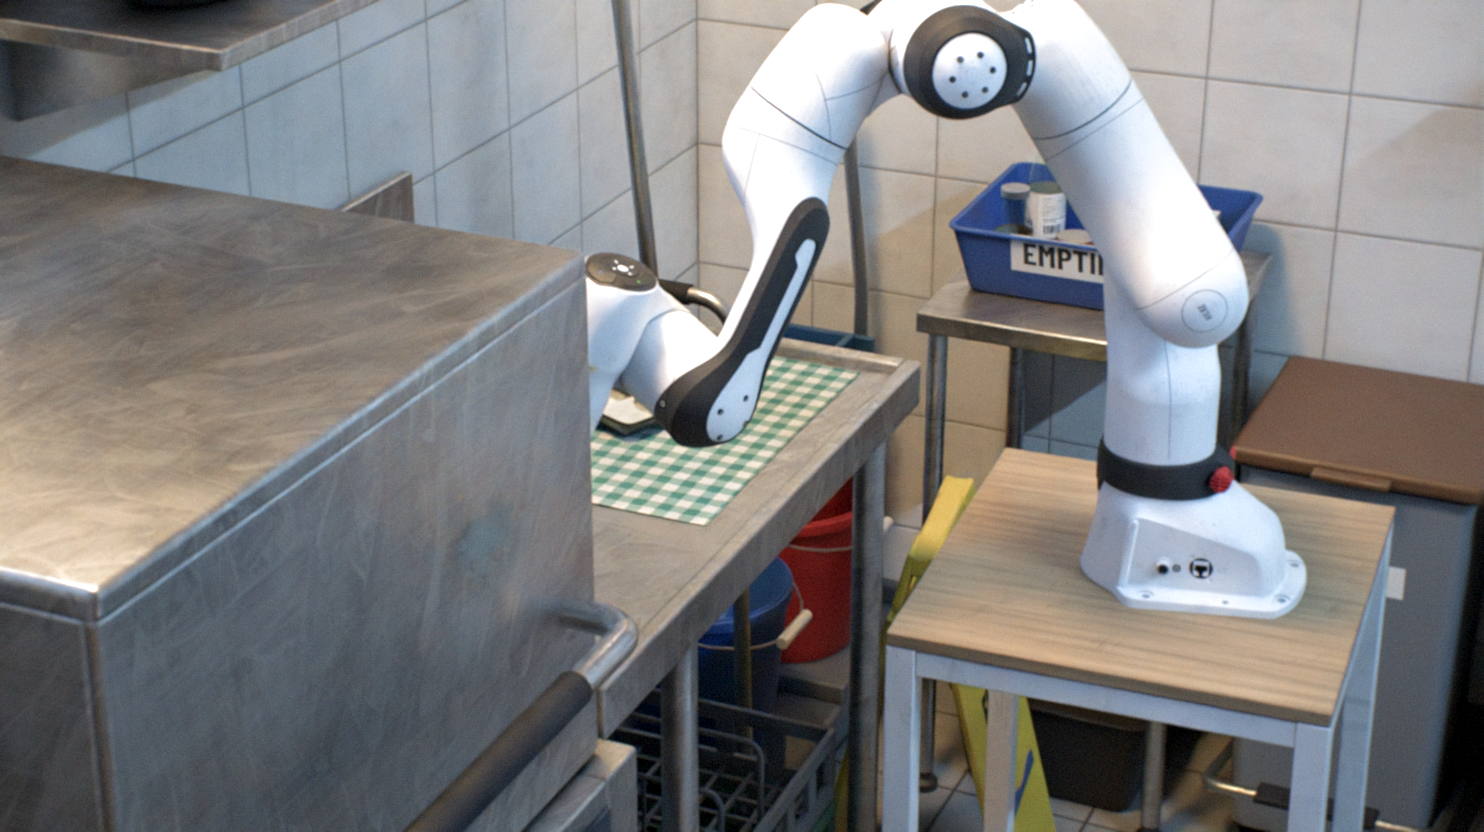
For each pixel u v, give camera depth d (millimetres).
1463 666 3607
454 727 2022
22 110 2527
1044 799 3530
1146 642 2502
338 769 1865
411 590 1920
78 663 1585
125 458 1734
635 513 2662
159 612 1625
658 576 2534
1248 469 3415
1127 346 2549
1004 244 3493
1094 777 3721
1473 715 3838
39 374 1865
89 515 1656
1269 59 3609
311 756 1827
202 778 1703
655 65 3854
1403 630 3419
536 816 2199
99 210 2186
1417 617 3403
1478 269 3595
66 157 2615
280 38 2387
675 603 2458
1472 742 3854
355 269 2058
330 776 1856
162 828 1670
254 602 1724
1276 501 2786
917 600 2580
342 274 2048
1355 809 2893
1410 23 3512
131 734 1620
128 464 1726
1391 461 3358
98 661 1579
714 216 4078
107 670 1585
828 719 3758
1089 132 2399
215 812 1724
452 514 1960
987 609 2563
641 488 2715
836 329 4059
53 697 1605
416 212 3270
